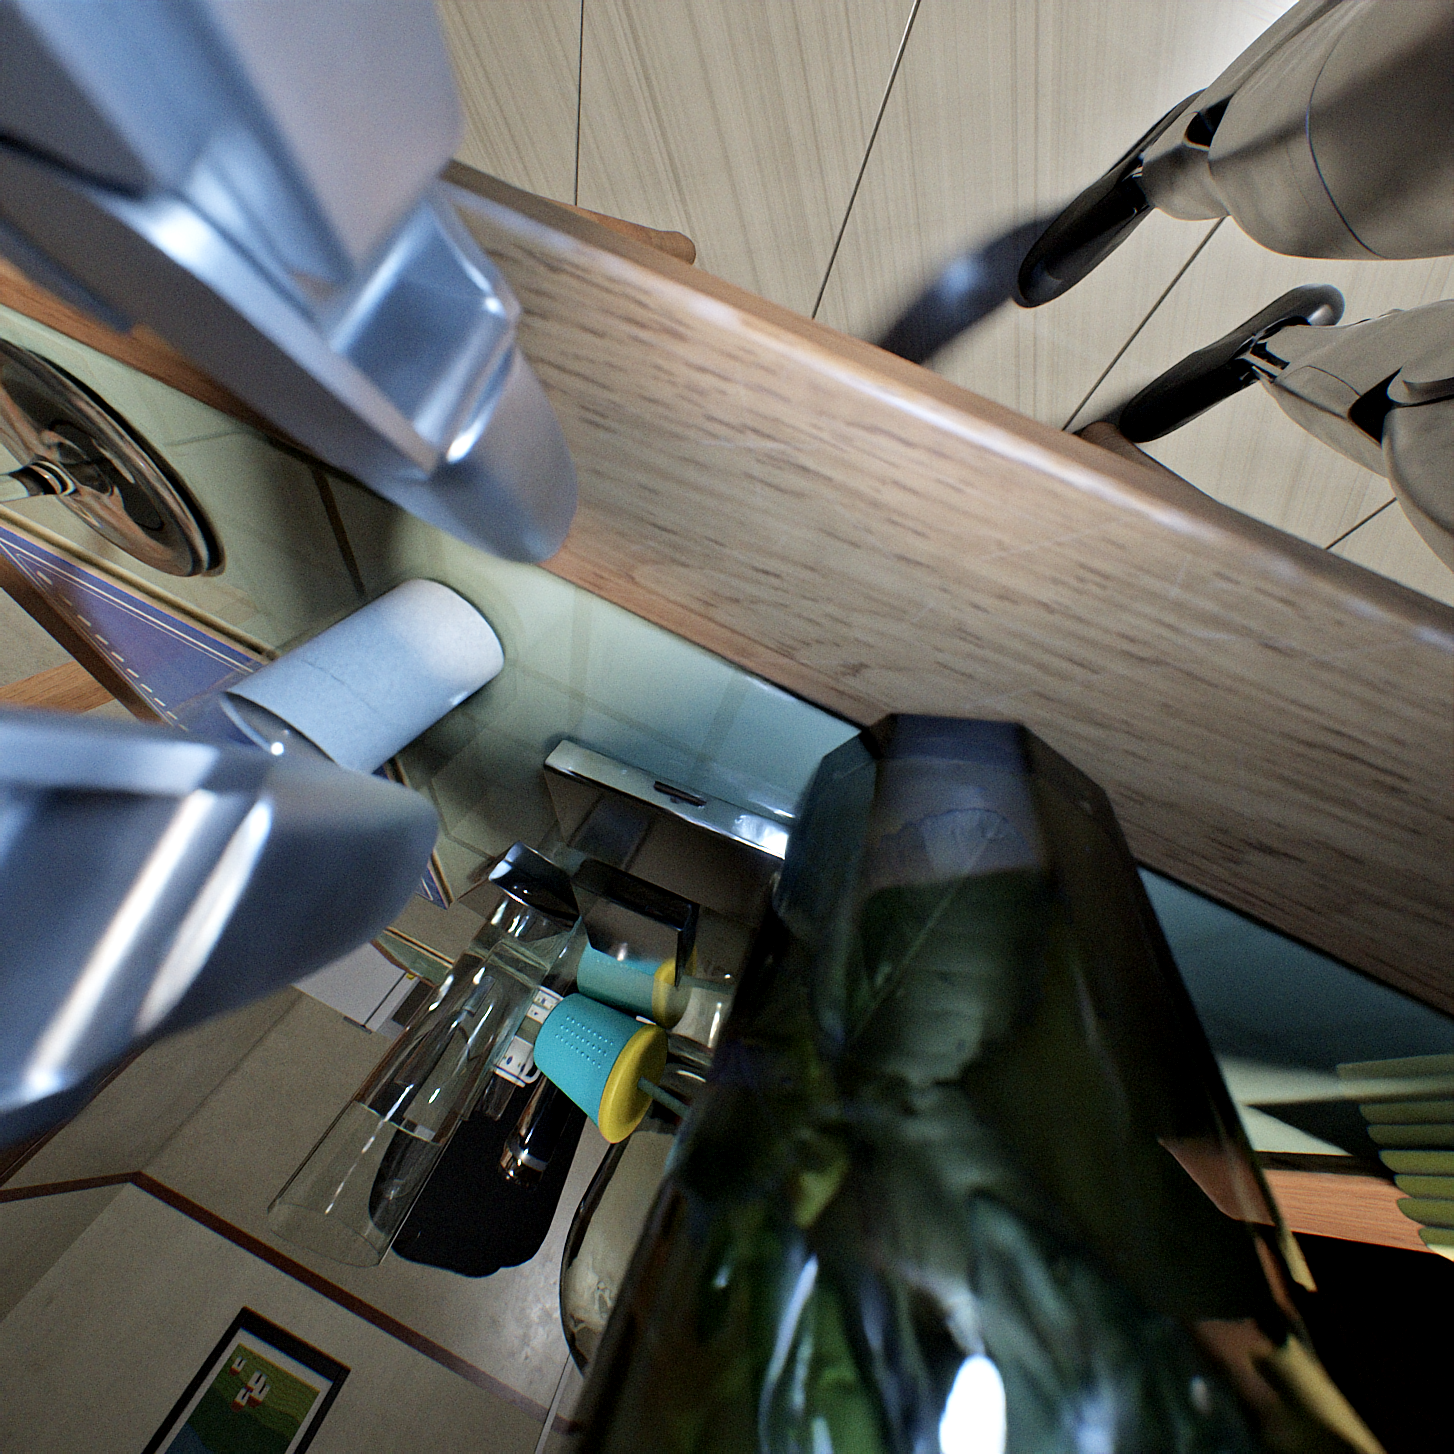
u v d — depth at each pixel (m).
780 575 0.096
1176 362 0.588
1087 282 0.572
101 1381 1.465
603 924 0.245
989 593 0.084
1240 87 0.262
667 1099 0.383
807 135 0.576
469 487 0.056
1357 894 0.096
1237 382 0.540
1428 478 0.270
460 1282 1.775
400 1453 1.526
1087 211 0.512
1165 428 0.611
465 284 0.053
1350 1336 2.014
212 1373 1.519
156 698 0.300
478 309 0.053
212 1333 1.568
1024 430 0.075
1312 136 0.155
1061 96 0.496
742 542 0.094
